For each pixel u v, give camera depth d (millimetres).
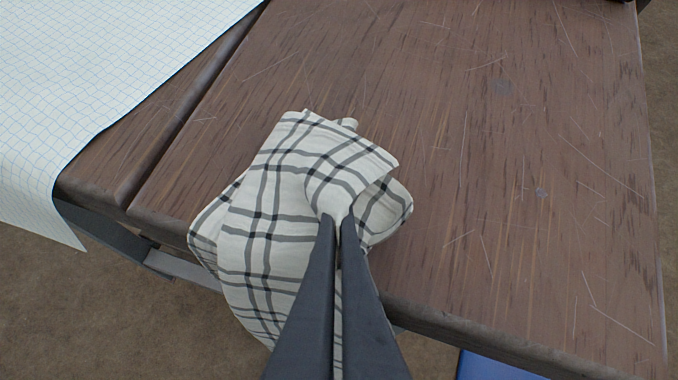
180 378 856
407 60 187
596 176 158
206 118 165
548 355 124
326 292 74
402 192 135
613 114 175
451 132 166
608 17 211
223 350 889
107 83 171
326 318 68
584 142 166
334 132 136
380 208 139
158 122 163
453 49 192
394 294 131
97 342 884
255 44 188
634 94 182
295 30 194
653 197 155
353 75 180
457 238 142
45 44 182
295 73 179
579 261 139
